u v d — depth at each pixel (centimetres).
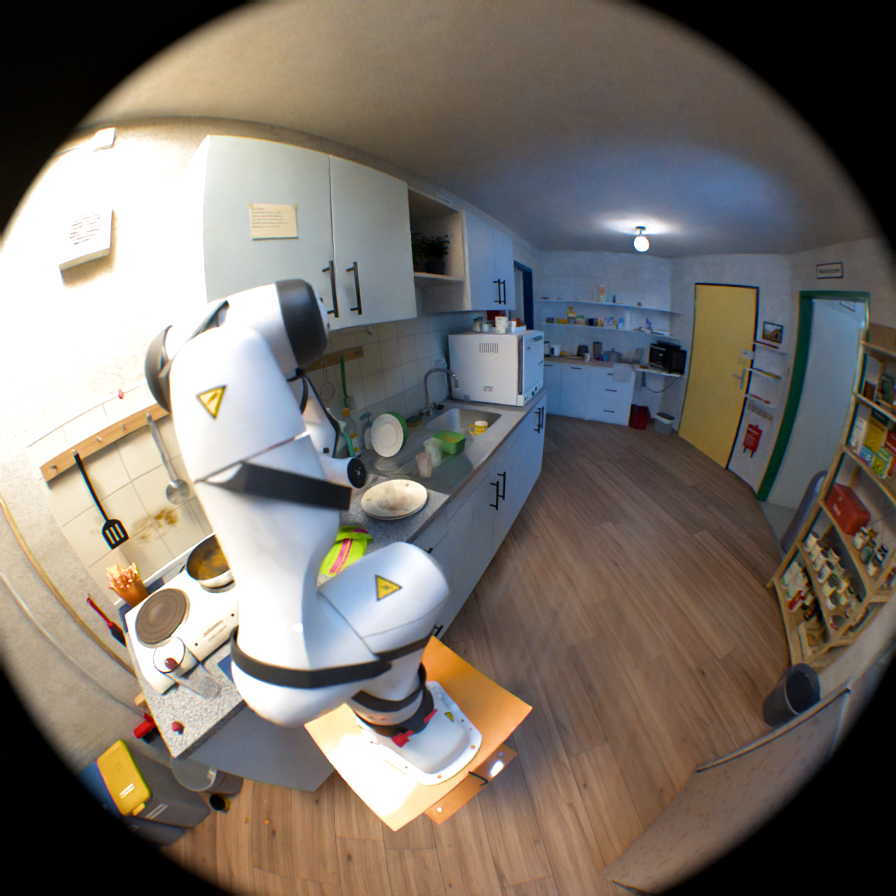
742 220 94.4
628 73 25.3
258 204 46.8
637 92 33.4
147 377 19.4
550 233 263.0
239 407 16.8
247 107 36.9
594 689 98.5
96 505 44.2
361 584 25.5
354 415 135.6
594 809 45.8
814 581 63.6
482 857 34.6
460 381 192.1
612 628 126.5
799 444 143.2
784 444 155.3
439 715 34.2
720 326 220.3
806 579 76.5
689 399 298.1
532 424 198.9
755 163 34.7
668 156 67.8
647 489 233.9
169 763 40.2
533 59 31.5
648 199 126.3
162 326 56.3
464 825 49.6
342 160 60.2
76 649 27.2
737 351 203.7
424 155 105.4
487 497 142.8
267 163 42.7
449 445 129.0
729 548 151.2
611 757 65.8
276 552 18.1
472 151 102.5
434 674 48.6
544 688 104.7
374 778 28.6
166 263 50.1
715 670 82.6
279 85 32.4
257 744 39.7
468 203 181.9
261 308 23.0
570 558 178.0
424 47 28.6
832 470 67.5
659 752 59.2
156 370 18.9
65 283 22.9
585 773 62.7
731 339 208.6
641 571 156.7
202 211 36.2
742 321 186.0
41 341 21.5
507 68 38.1
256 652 17.1
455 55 32.9
